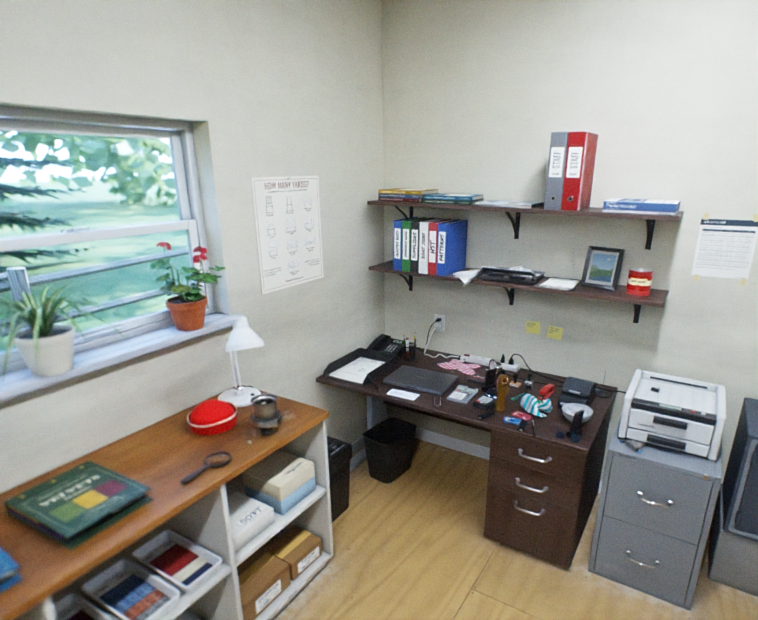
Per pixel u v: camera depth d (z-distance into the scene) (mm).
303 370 2649
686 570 2062
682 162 2195
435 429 3312
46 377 1534
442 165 2758
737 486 2077
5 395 1449
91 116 1642
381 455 2848
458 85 2587
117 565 1704
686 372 2434
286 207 2330
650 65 2153
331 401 2915
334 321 2805
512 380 2692
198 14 1798
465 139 2651
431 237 2610
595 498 2738
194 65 1817
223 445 1771
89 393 1702
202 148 1959
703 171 2166
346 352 2958
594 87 2281
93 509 1382
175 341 1894
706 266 2262
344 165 2639
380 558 2369
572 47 2280
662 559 2100
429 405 2412
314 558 2222
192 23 1784
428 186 2836
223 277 2115
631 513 2110
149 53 1674
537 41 2344
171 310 1915
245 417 1967
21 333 1554
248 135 2076
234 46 1945
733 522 2127
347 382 2658
